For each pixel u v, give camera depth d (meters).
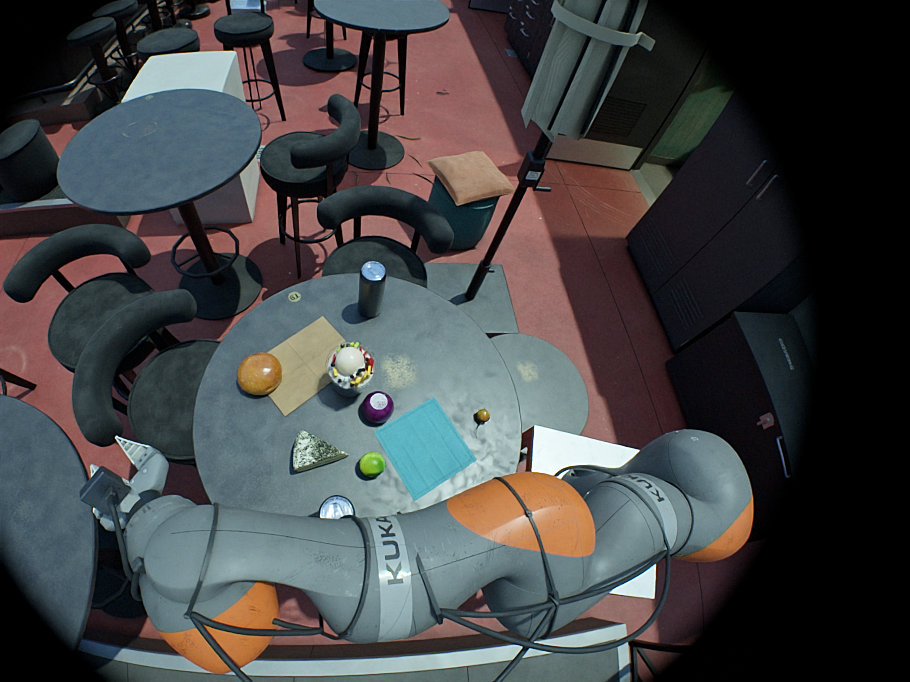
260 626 0.357
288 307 1.041
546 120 1.199
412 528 0.418
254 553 0.346
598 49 0.963
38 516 0.729
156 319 1.088
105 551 1.284
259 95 3.011
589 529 0.417
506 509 0.413
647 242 2.336
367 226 2.510
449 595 0.377
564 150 2.957
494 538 0.395
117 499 0.422
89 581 0.683
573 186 2.907
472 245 2.456
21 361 1.863
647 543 0.467
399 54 2.756
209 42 3.738
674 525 0.483
